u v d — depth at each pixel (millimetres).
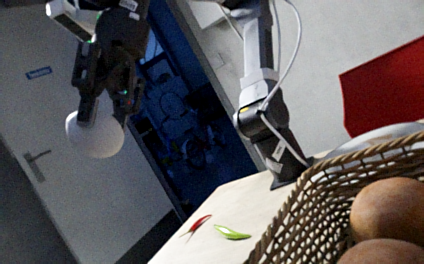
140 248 2819
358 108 1208
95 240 2580
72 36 3011
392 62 1174
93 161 2773
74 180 2614
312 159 754
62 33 2949
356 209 388
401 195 361
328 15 2178
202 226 727
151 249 2887
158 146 10530
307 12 2222
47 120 2615
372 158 613
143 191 3016
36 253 2764
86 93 500
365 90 1200
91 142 510
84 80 487
